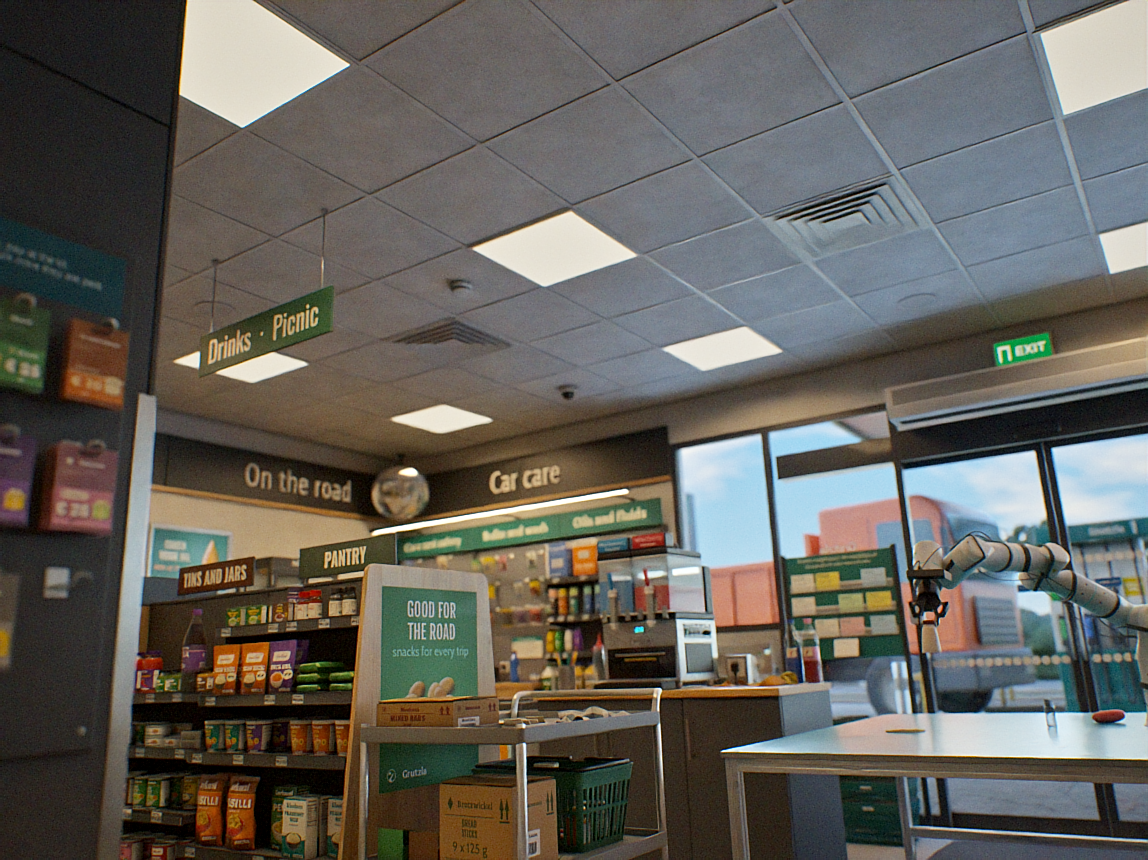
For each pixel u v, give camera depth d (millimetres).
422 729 2454
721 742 3817
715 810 3776
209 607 3700
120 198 1595
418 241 4126
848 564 5735
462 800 2368
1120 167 3735
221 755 3007
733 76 3053
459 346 5448
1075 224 4222
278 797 2907
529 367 5909
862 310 5157
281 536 7108
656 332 5378
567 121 3266
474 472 7782
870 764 2684
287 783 3237
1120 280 4892
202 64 2877
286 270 4364
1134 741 2734
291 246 4116
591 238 4152
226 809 3063
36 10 1530
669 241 4226
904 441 5752
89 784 1376
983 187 3851
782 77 3068
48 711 1332
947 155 3585
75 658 1376
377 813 2695
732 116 3277
